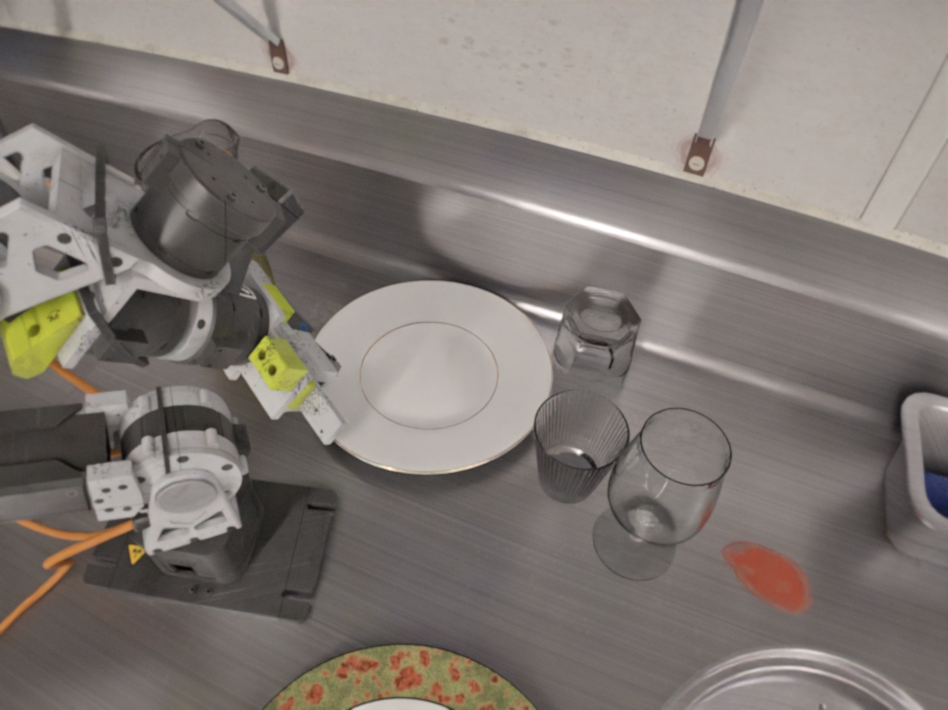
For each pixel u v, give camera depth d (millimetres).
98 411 447
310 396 438
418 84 709
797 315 648
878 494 641
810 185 614
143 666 505
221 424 470
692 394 719
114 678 496
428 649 506
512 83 664
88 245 287
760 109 583
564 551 592
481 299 774
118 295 316
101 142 895
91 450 424
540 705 503
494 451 633
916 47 491
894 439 687
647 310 724
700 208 652
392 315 759
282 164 786
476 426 662
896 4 476
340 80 744
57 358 987
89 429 435
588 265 713
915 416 584
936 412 598
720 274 652
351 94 745
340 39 704
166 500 443
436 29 653
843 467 662
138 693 490
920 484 535
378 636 534
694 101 603
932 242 599
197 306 379
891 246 609
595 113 652
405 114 728
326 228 838
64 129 908
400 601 555
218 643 522
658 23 565
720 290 666
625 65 605
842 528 615
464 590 564
